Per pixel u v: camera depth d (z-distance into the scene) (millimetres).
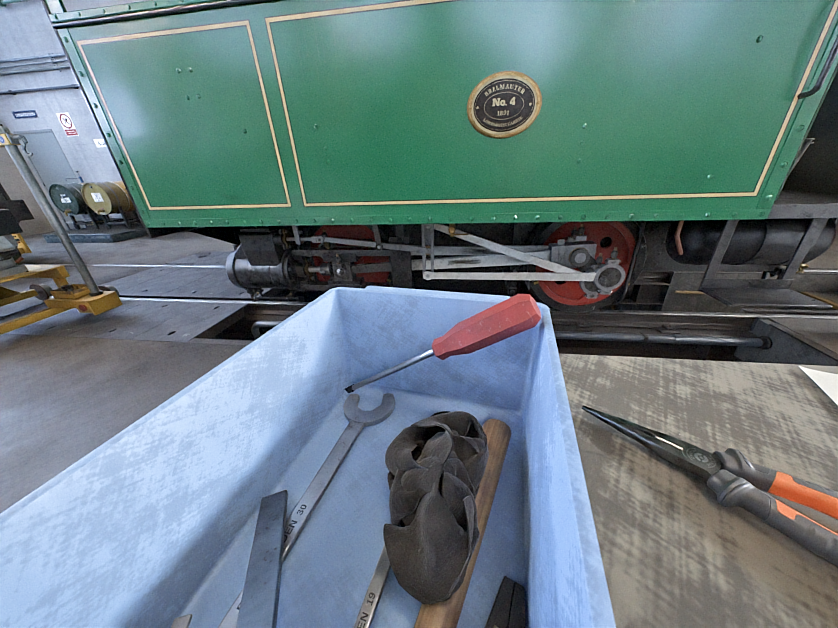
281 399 271
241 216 1604
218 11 1217
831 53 990
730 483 238
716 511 242
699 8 1027
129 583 166
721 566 209
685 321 2247
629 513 243
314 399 319
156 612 181
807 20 1005
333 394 355
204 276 3455
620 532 231
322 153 1406
